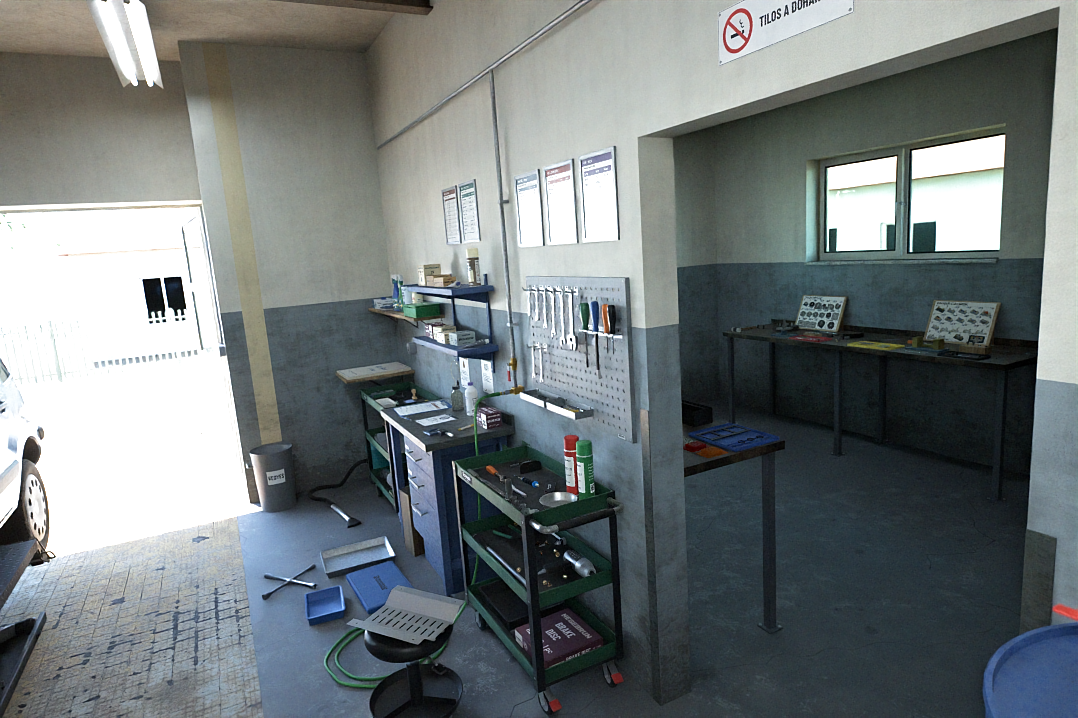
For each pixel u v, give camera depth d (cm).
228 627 328.9
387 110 467.8
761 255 629.4
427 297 445.5
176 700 275.6
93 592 376.4
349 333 519.0
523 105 282.6
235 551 417.0
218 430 675.7
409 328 497.5
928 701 243.3
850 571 338.4
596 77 230.9
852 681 256.9
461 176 358.6
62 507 522.2
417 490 362.2
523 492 271.3
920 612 298.7
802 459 507.1
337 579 370.3
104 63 465.7
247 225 475.8
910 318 504.2
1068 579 119.8
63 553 433.7
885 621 293.9
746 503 432.7
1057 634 102.3
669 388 234.1
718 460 263.1
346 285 513.4
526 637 267.2
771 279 622.5
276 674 288.1
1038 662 97.0
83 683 292.0
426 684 262.3
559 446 298.1
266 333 490.6
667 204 223.8
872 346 475.4
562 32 246.6
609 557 271.2
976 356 416.0
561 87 252.8
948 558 344.1
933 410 498.2
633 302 230.1
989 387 459.4
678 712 247.1
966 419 476.9
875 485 446.6
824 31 148.4
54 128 457.1
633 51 210.5
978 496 417.1
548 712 248.1
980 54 434.7
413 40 397.3
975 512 395.0
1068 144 110.4
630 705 252.7
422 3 362.6
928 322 484.4
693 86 188.4
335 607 340.0
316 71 484.6
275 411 500.4
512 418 339.5
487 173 326.9
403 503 392.3
